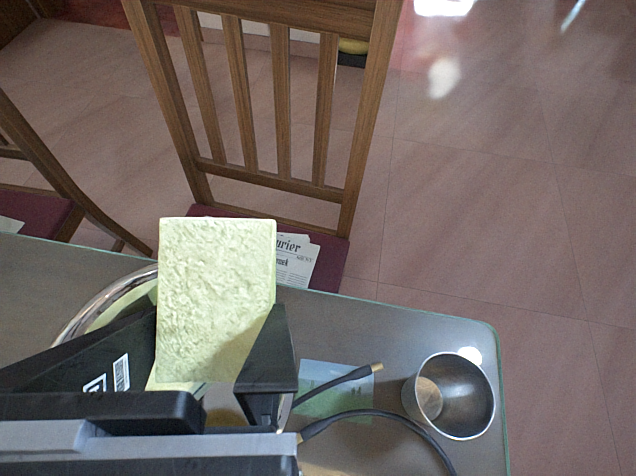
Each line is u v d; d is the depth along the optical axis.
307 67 1.883
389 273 1.271
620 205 1.473
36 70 1.788
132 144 1.550
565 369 1.119
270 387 0.093
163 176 1.464
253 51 1.940
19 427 0.081
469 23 2.174
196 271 0.171
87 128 1.591
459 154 1.592
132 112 1.655
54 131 1.574
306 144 1.589
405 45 2.025
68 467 0.079
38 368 0.105
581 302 1.240
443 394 0.366
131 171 1.471
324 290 0.754
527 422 1.036
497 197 1.471
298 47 1.889
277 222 0.866
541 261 1.320
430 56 1.978
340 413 0.352
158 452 0.082
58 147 1.525
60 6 2.069
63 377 0.110
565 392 1.083
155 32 0.537
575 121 1.737
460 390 0.333
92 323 0.330
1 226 0.805
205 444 0.083
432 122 1.695
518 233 1.381
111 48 1.907
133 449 0.082
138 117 1.639
